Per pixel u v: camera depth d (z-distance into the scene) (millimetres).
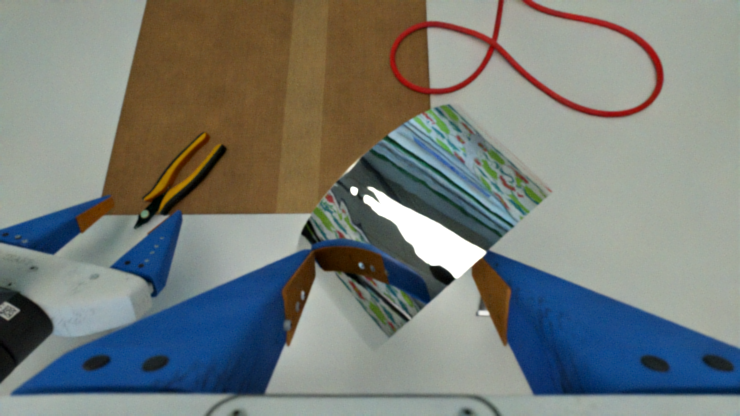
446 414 52
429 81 465
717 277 385
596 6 489
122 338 82
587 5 490
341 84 471
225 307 98
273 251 417
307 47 490
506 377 369
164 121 469
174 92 481
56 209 446
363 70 475
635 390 64
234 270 414
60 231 337
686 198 410
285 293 116
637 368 69
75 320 272
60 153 468
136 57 500
